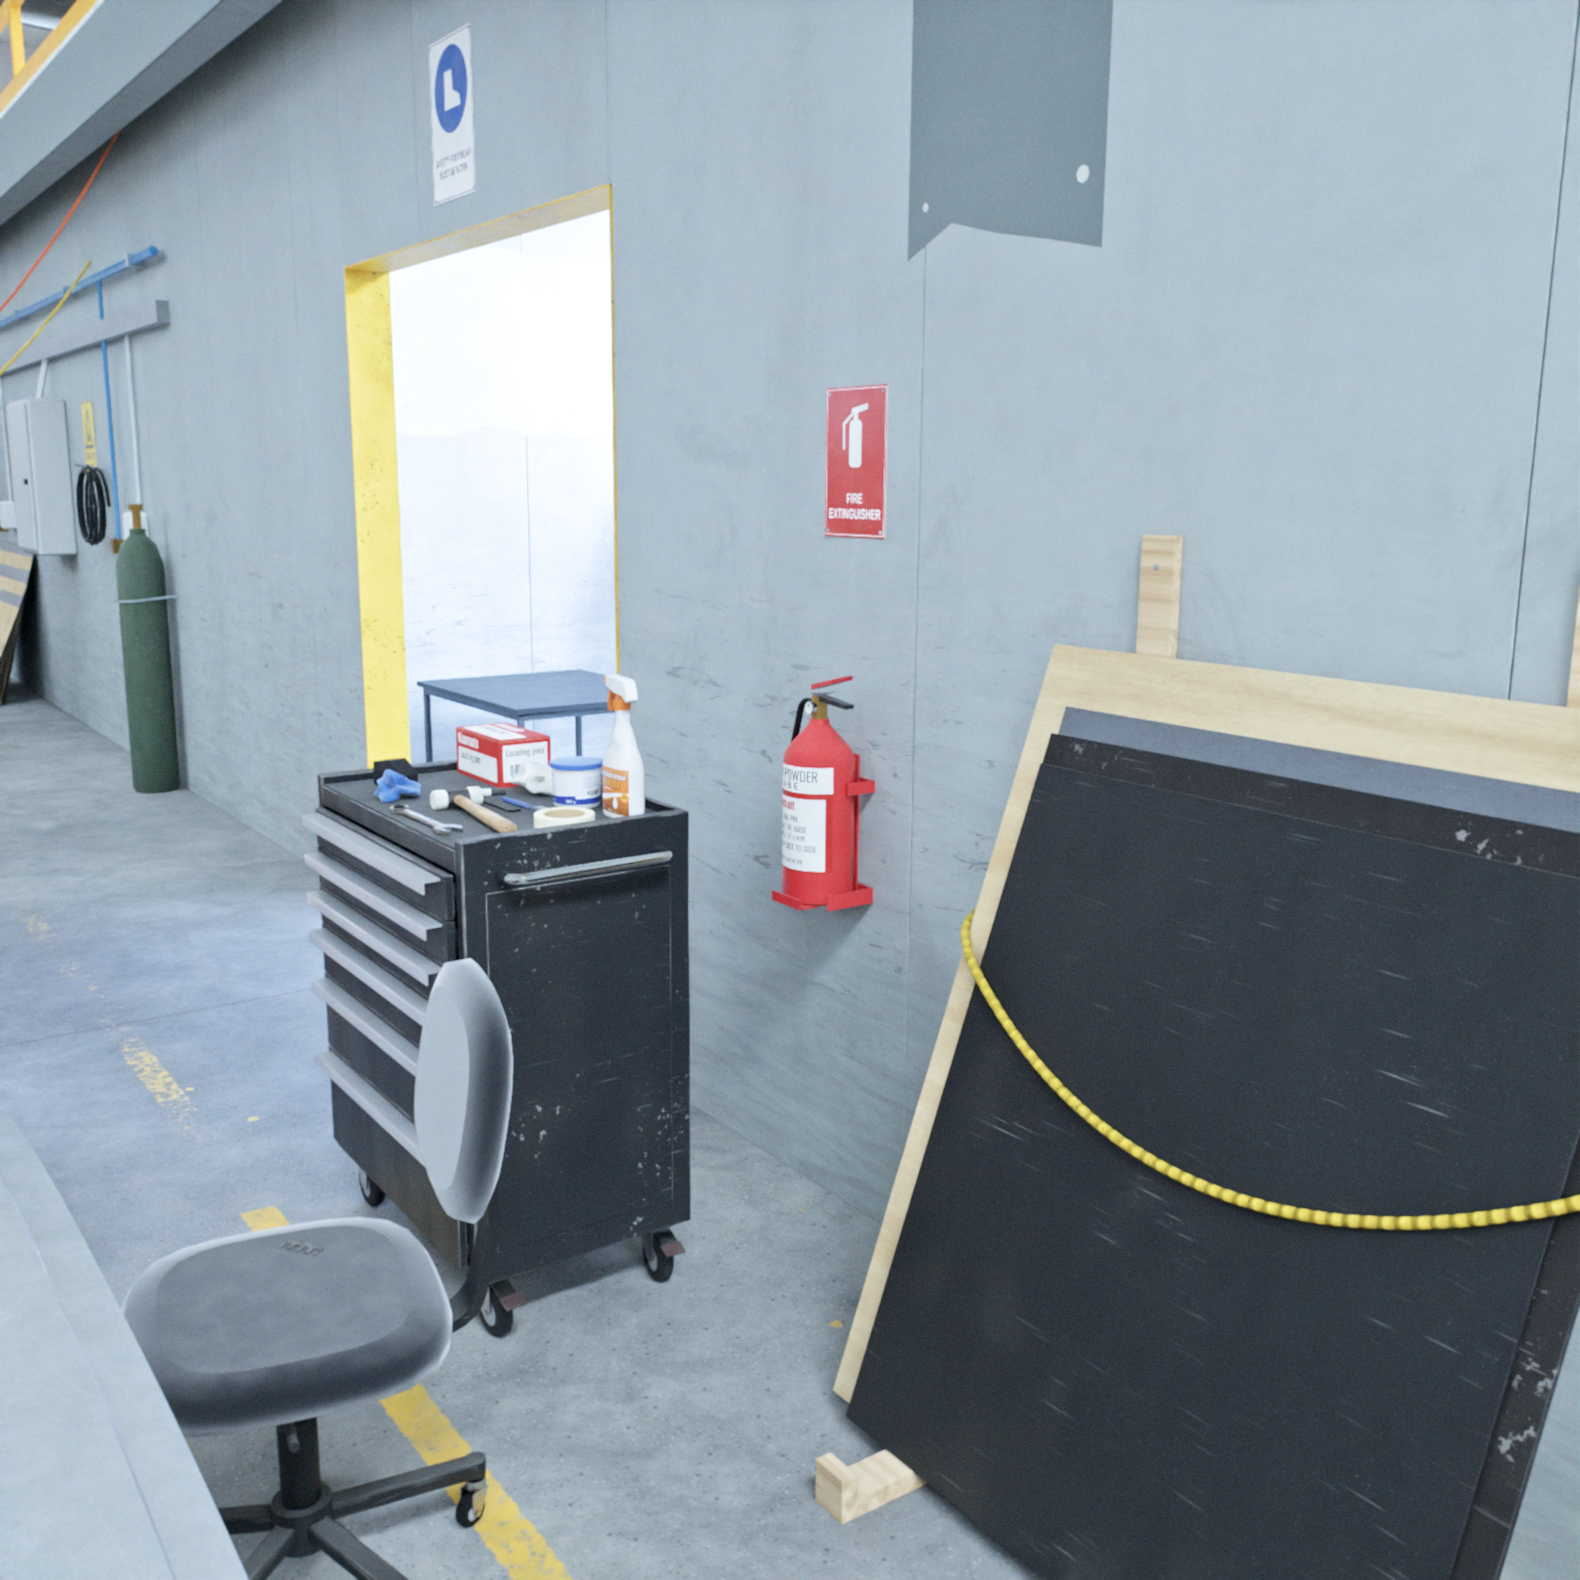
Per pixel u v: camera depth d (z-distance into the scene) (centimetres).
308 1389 191.4
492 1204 217.5
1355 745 214.0
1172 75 234.7
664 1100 294.9
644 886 284.1
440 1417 260.6
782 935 349.1
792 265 318.7
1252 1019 213.7
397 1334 201.1
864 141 295.6
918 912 307.7
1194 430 238.5
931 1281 248.0
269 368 605.9
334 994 313.8
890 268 293.4
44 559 1045.6
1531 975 185.3
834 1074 338.1
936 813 299.7
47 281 937.4
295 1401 190.5
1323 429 219.8
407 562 680.8
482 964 267.5
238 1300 208.8
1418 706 207.9
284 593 621.4
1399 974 198.4
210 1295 210.1
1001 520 275.9
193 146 657.4
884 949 318.3
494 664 713.4
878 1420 249.7
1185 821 230.7
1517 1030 185.0
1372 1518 184.5
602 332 717.4
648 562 380.2
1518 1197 180.3
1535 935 186.0
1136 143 241.7
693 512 360.6
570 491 721.4
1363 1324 191.0
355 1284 213.2
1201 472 238.3
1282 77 219.0
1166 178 237.7
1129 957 232.7
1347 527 218.3
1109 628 257.5
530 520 712.0
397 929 286.2
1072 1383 222.3
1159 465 245.0
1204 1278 209.8
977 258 273.7
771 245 323.9
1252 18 222.0
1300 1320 197.6
